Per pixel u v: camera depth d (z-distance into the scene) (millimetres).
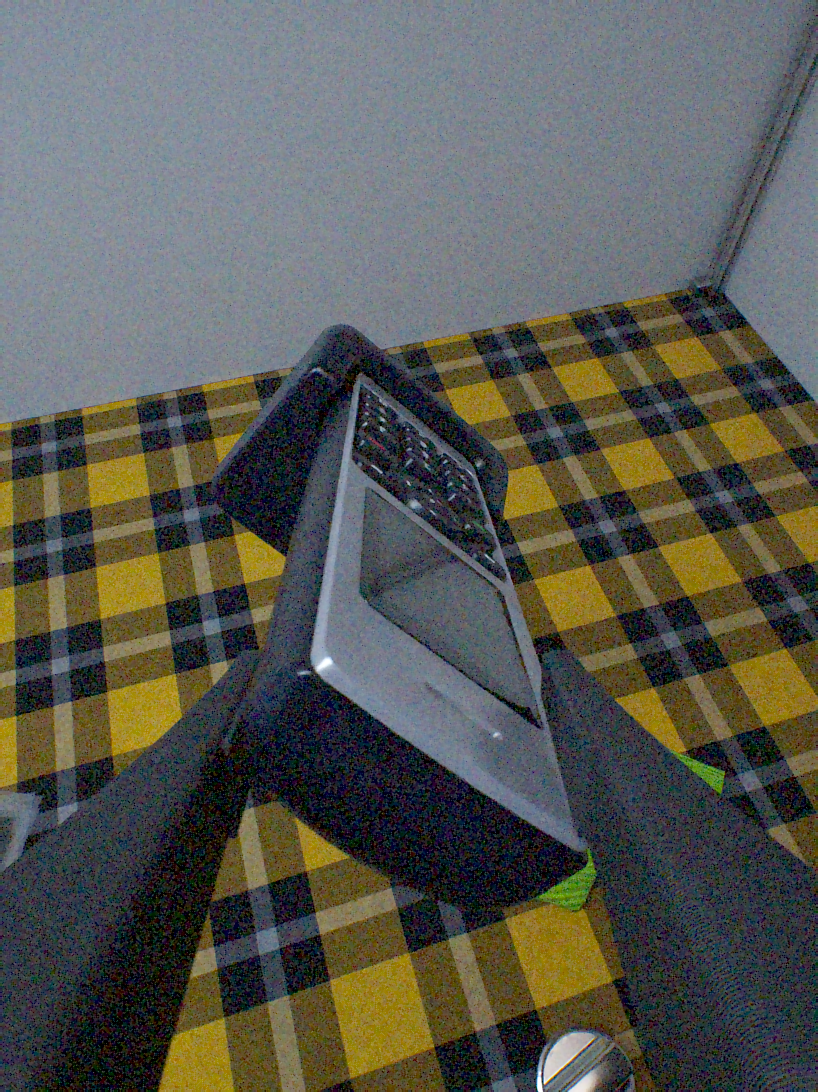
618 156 750
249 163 648
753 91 738
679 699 625
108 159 612
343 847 100
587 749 95
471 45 625
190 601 670
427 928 526
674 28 665
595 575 692
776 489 752
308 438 227
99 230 656
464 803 97
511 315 876
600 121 714
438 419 245
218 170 645
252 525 243
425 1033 492
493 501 238
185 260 701
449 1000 502
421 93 644
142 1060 67
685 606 675
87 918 64
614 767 88
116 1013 61
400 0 584
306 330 806
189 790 84
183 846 79
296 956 516
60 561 692
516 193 749
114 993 61
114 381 785
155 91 583
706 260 899
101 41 548
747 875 69
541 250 814
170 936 75
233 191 663
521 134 701
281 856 551
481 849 101
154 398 811
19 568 687
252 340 795
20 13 522
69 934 63
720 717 616
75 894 67
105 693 621
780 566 700
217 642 648
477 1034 492
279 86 606
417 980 509
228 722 100
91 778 581
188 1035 490
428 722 96
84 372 766
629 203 799
